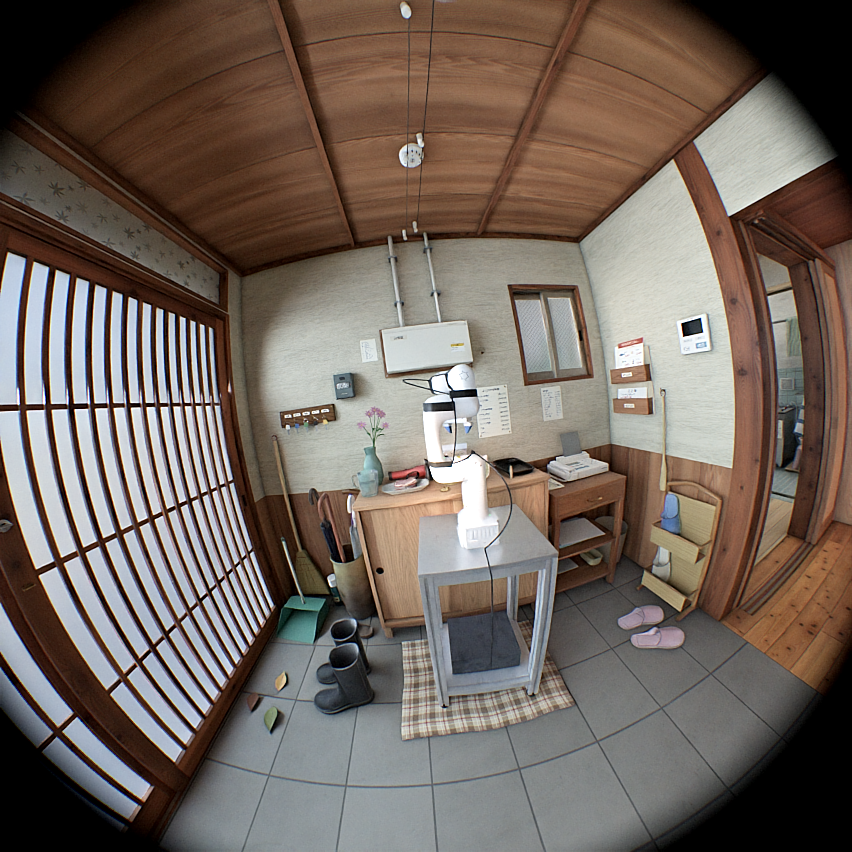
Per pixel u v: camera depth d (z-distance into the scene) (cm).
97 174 30.8
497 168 73.9
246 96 34.0
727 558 54.0
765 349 43.0
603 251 106.1
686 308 69.0
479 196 91.1
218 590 78.2
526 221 108.9
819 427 48.5
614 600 88.4
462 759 41.3
